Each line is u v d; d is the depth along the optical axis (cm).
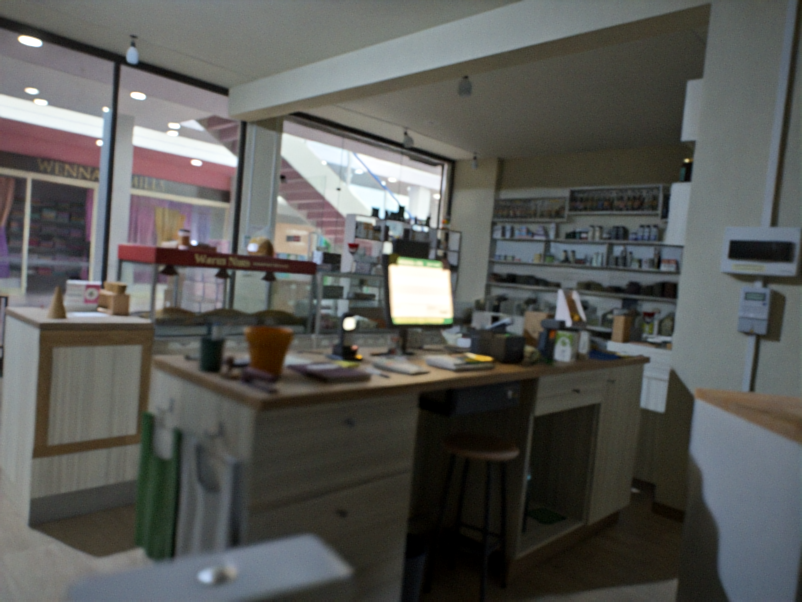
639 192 790.1
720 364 317.2
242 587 84.0
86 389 269.6
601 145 799.5
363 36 497.2
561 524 279.1
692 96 353.1
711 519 196.3
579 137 767.4
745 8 312.8
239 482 147.5
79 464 270.8
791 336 295.0
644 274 781.9
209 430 158.6
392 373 192.3
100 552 241.4
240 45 544.1
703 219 324.8
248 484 144.8
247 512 145.1
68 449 266.3
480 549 274.3
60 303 269.3
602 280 822.3
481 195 952.1
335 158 1507.0
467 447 227.2
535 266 897.0
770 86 303.9
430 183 1771.8
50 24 533.9
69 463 267.6
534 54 420.5
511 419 246.8
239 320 332.2
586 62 510.7
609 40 385.7
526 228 894.3
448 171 1001.4
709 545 196.1
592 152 838.9
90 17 509.0
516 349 242.4
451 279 985.2
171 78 639.6
